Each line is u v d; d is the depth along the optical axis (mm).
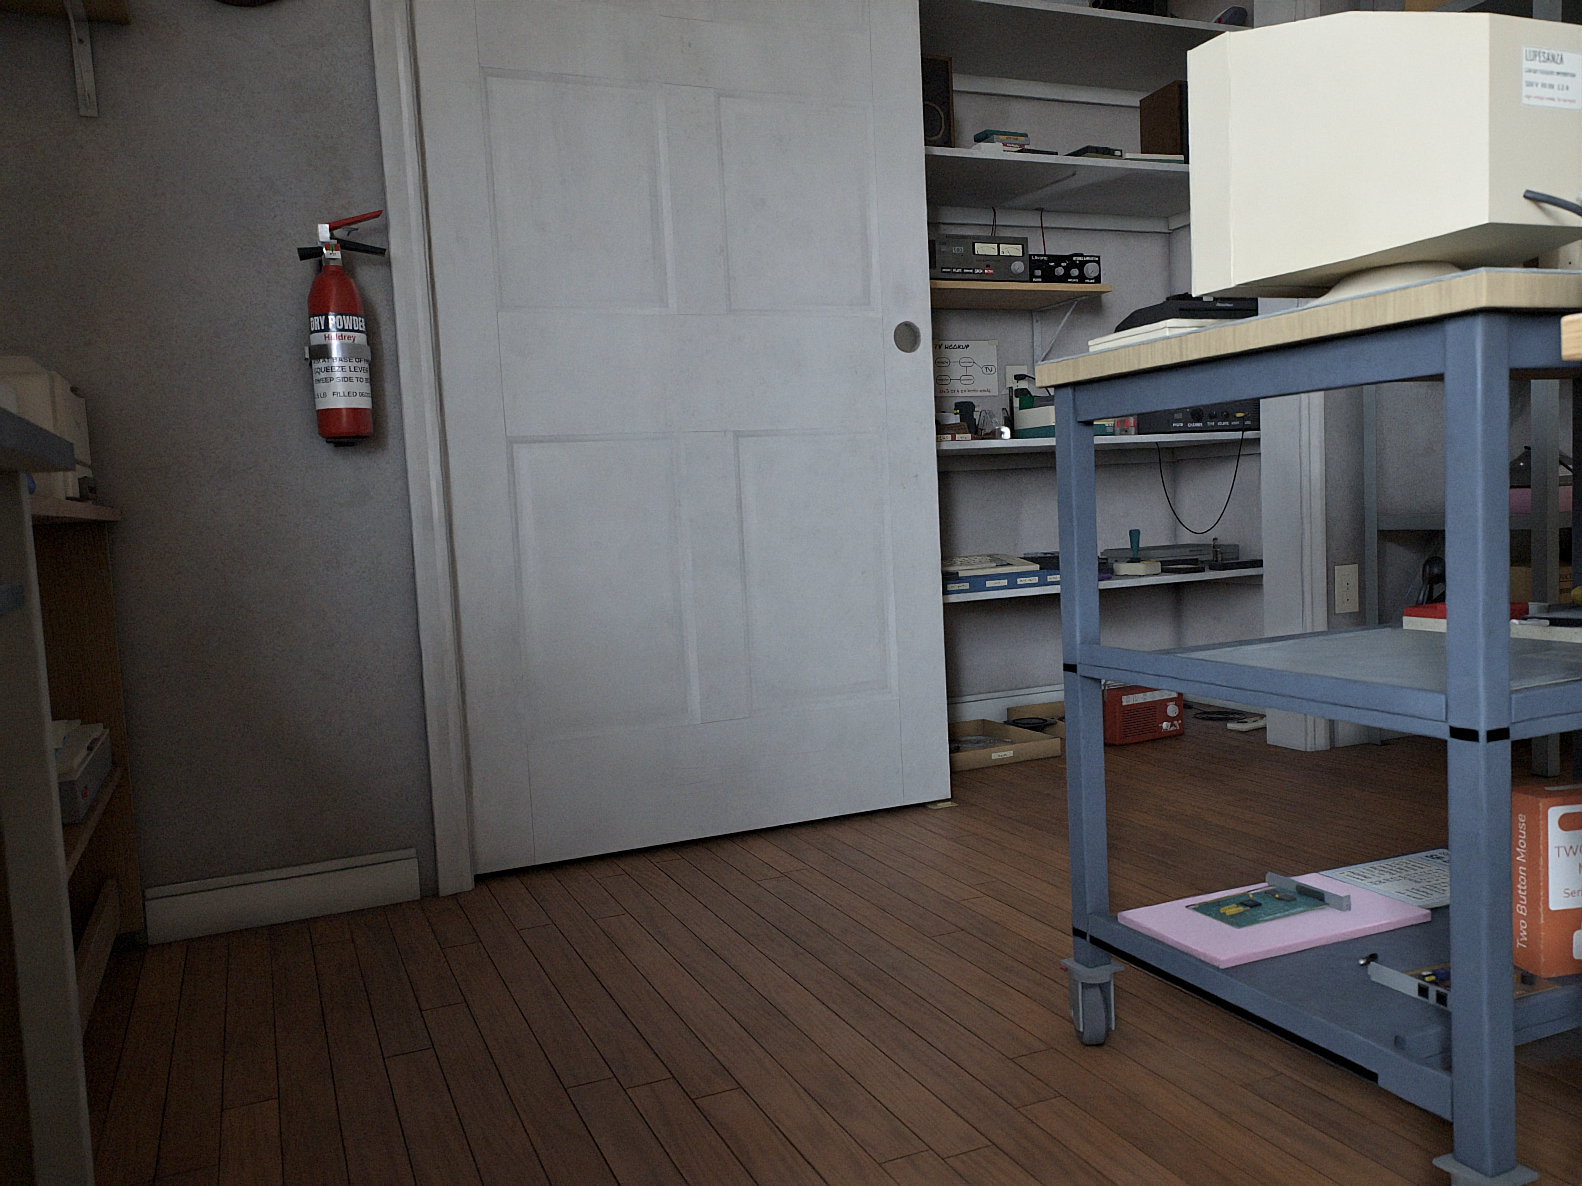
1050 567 3250
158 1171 1309
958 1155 1253
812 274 2466
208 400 2028
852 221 2494
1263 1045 1463
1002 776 2899
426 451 2156
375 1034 1623
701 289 2375
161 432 2004
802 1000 1659
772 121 2416
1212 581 3631
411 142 2120
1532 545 2626
